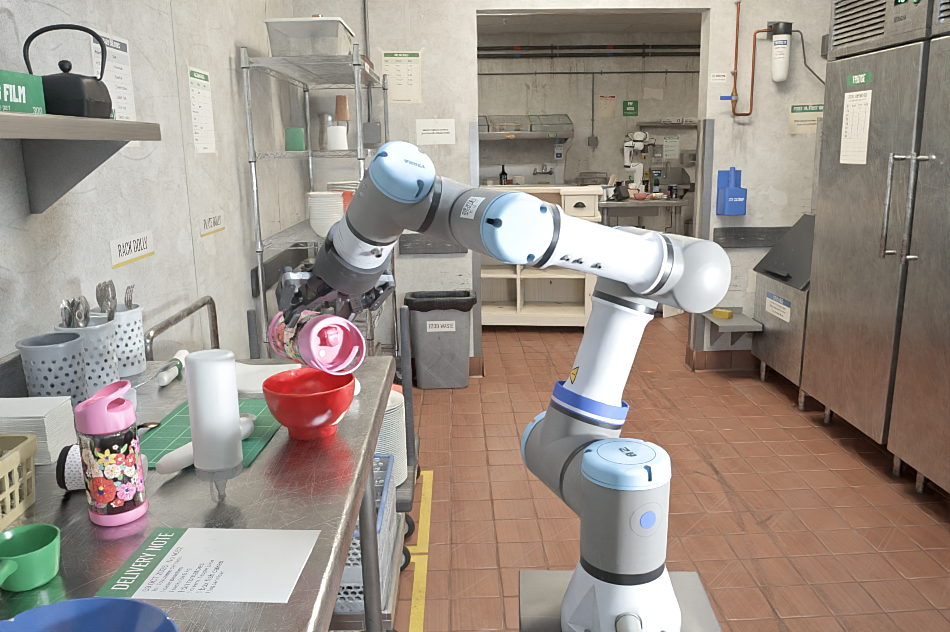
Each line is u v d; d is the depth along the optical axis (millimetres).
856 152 3033
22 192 1427
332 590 792
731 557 2436
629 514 713
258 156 2984
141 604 633
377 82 3961
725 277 736
